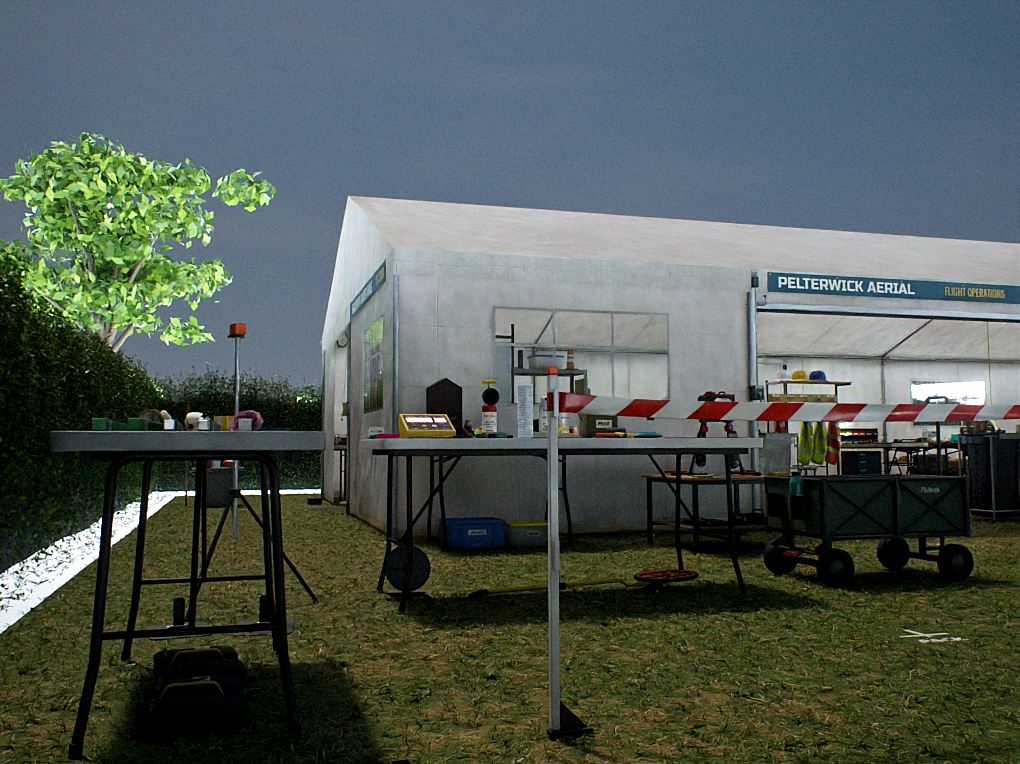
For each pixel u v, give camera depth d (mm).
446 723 2383
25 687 2699
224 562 5777
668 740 2238
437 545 6572
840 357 15151
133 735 2292
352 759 2109
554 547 2267
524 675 2882
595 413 2333
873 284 8238
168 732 2259
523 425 4164
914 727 2334
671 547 6546
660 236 9390
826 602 4211
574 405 2315
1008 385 16066
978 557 5892
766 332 14161
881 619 3722
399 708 2521
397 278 7057
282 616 2311
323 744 2217
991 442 8612
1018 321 8719
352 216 9656
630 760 2096
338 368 12864
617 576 4953
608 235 9097
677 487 5003
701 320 7791
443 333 7162
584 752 2152
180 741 2221
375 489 7997
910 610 3998
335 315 11140
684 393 7699
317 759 2079
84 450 2094
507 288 7331
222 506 11205
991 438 8614
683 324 7739
